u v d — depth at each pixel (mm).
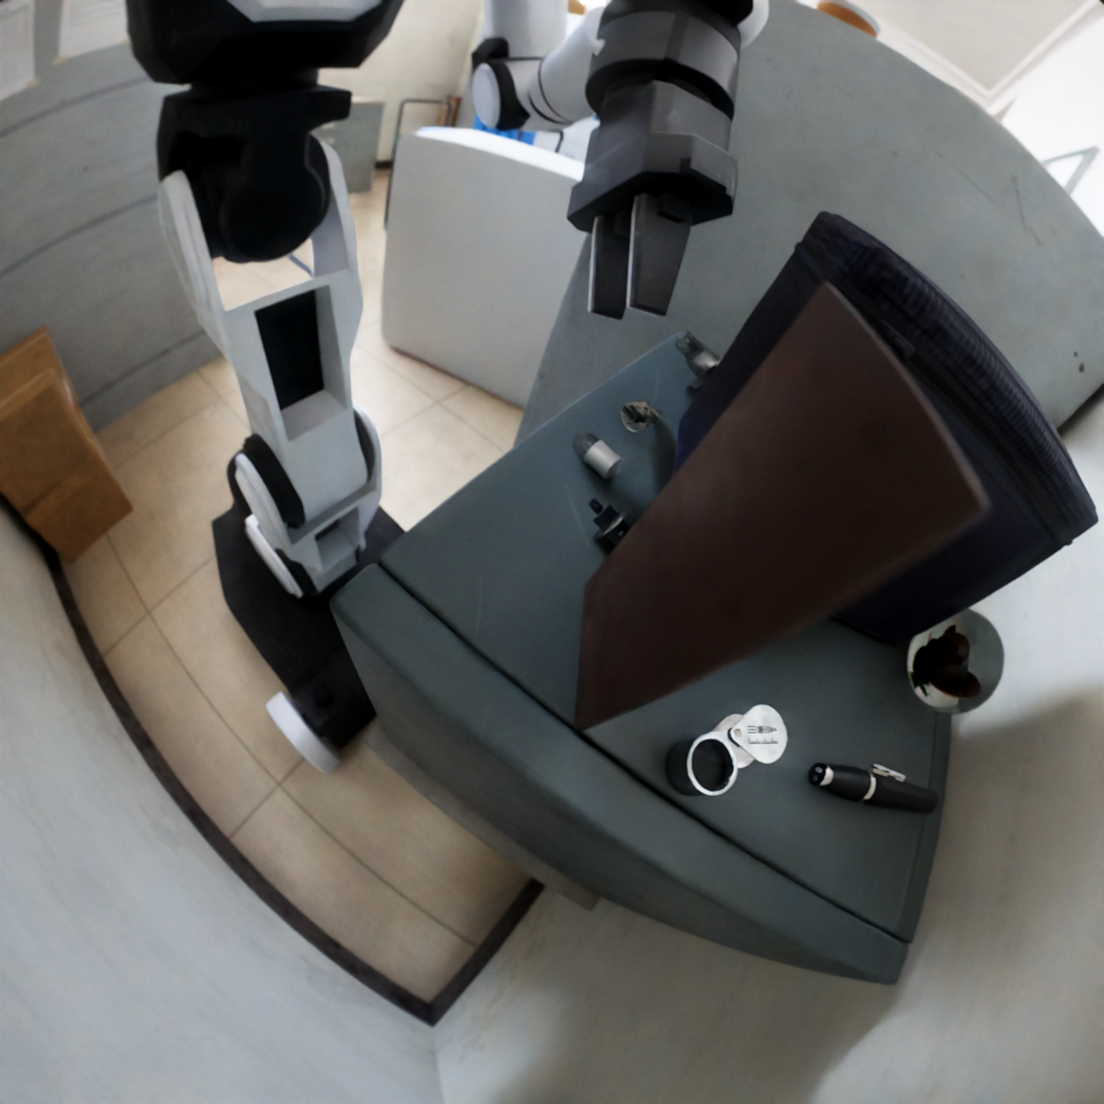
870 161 247
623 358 584
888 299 104
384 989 576
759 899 148
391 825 831
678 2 101
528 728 165
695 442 209
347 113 222
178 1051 130
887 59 154
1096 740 121
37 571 611
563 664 184
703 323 485
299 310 367
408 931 711
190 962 271
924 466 50
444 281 1316
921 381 120
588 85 154
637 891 238
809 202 317
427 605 181
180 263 244
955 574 176
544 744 164
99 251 641
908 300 101
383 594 175
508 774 167
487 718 163
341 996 460
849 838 174
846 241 112
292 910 632
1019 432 110
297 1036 286
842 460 68
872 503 60
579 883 523
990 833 167
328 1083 229
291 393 435
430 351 1575
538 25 229
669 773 166
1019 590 267
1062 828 113
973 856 168
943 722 240
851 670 234
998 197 181
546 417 743
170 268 911
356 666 235
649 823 157
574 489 238
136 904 278
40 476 606
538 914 687
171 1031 148
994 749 210
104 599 812
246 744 809
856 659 241
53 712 398
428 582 184
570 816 158
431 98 2738
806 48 193
